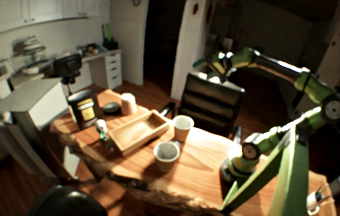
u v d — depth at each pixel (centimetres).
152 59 418.2
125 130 67.2
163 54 488.1
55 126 54.0
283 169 14.7
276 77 557.6
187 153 68.0
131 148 58.0
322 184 66.9
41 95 53.8
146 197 47.8
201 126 118.8
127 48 224.3
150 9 403.3
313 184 66.1
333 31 184.4
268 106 327.0
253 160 48.1
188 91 111.0
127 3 175.4
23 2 41.9
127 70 251.5
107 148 56.7
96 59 191.6
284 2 327.9
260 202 53.6
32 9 56.3
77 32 151.3
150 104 220.0
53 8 80.1
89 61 199.6
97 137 59.5
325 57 211.7
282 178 13.3
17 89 48.4
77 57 114.0
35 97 50.6
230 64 46.9
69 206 25.5
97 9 139.3
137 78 254.4
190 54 199.6
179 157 64.8
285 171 13.7
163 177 54.3
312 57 361.0
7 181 49.1
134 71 247.6
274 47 495.6
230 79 418.2
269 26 457.8
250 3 430.7
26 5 47.1
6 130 31.8
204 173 60.9
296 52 473.6
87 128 61.2
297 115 297.4
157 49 484.8
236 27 498.7
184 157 65.6
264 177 25.6
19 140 40.0
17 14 42.8
